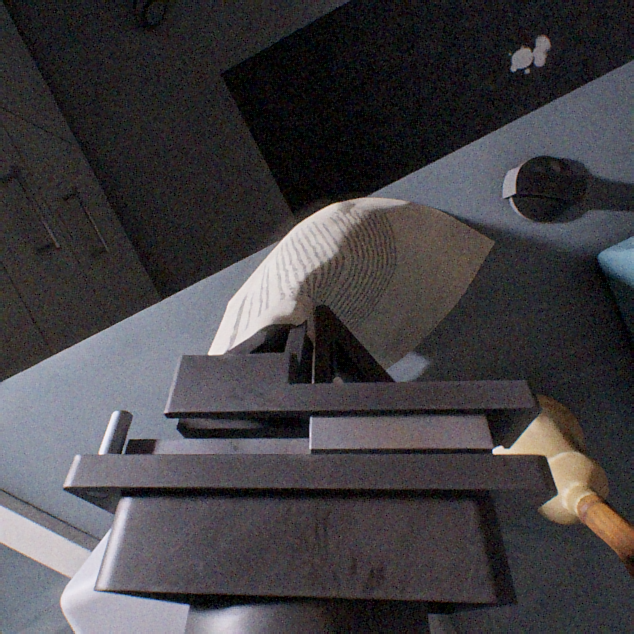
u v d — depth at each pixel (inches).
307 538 3.20
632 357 11.03
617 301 10.34
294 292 5.74
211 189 45.53
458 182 10.66
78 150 41.00
